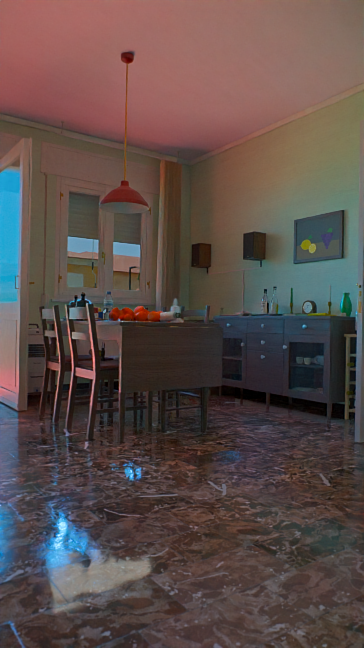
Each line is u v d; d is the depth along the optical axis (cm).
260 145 511.7
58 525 176.3
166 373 309.1
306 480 233.0
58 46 360.7
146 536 168.7
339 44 351.4
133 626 118.0
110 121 496.3
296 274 468.3
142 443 299.7
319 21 325.0
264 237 499.4
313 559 153.8
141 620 120.5
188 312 382.1
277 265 489.2
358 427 308.2
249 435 326.4
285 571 146.0
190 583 138.4
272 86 416.8
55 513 187.4
